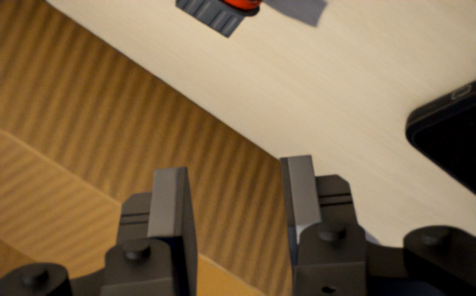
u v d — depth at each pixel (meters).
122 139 0.543
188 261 0.267
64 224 0.674
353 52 0.526
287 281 0.571
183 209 0.269
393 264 0.247
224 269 0.553
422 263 0.238
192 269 0.276
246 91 0.561
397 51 0.520
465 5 0.492
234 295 0.612
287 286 0.570
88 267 0.702
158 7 0.532
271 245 0.572
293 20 0.520
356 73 0.536
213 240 0.554
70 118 0.531
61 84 0.534
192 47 0.547
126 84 0.555
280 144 0.584
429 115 0.532
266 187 0.583
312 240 0.248
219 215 0.561
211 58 0.549
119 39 0.554
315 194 0.269
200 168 0.563
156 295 0.224
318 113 0.561
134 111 0.552
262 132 0.581
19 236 0.694
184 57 0.553
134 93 0.556
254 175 0.581
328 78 0.542
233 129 0.583
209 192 0.562
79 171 0.525
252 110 0.570
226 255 0.555
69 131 0.529
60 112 0.529
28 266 0.246
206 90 0.567
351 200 0.274
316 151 0.582
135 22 0.543
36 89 0.526
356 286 0.220
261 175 0.583
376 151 0.572
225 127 0.580
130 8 0.537
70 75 0.539
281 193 0.587
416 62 0.522
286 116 0.568
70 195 0.651
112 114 0.545
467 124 0.531
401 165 0.576
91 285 0.251
